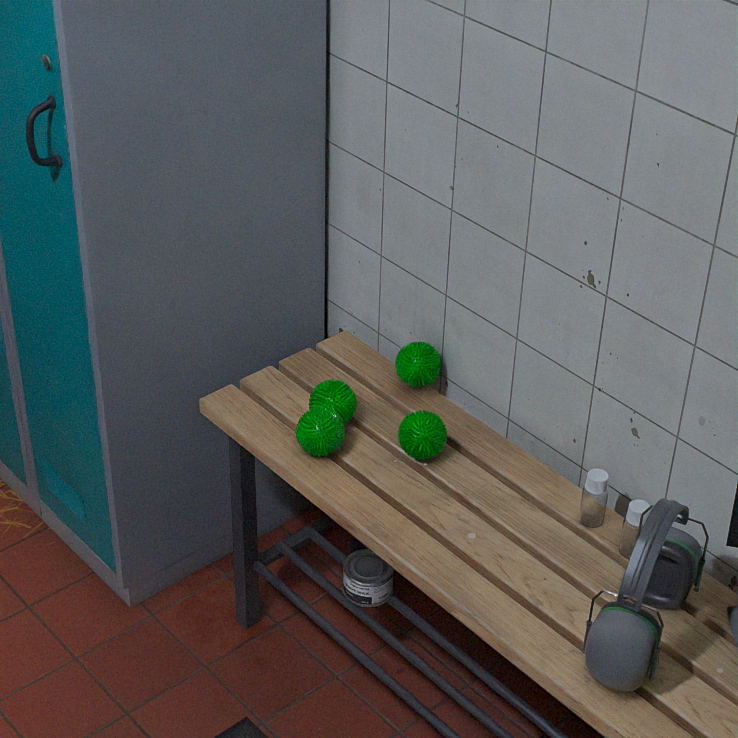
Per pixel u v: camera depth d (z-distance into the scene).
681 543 1.829
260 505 2.591
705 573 1.940
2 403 2.554
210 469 2.450
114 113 1.962
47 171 2.042
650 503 2.021
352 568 2.292
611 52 1.758
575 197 1.903
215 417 2.212
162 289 2.178
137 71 1.955
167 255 2.152
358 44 2.131
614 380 1.981
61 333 2.226
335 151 2.279
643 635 1.703
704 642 1.835
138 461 2.319
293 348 2.450
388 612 2.486
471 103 1.990
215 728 2.268
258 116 2.146
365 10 2.089
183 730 2.263
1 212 2.227
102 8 1.869
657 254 1.828
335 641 2.427
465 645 2.427
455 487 2.074
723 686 1.780
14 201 2.172
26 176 2.104
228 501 2.524
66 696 2.313
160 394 2.282
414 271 2.240
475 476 2.095
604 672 1.729
